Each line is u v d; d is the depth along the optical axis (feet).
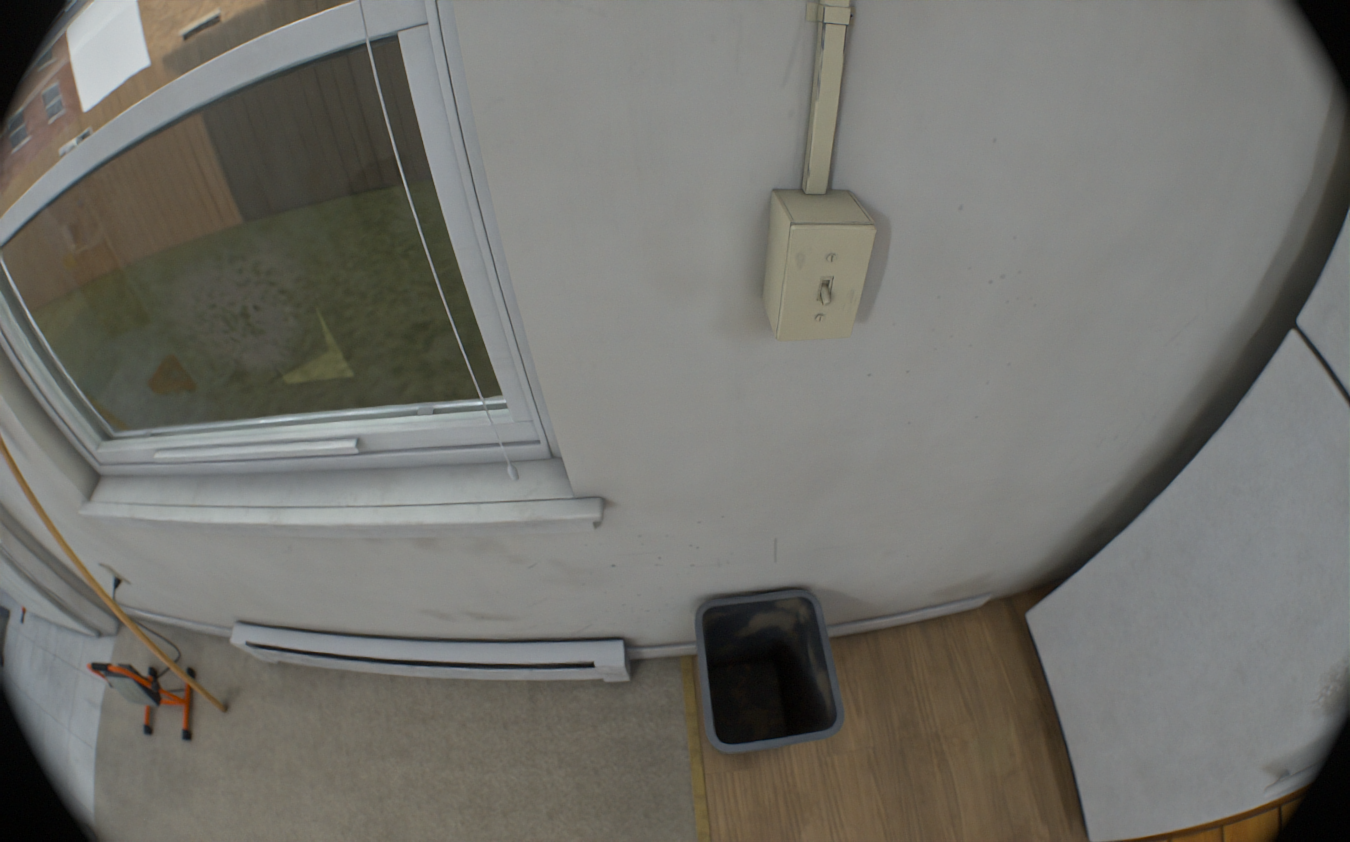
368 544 2.646
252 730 3.509
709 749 3.800
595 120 1.193
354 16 1.056
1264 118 1.017
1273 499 1.607
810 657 3.367
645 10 0.999
